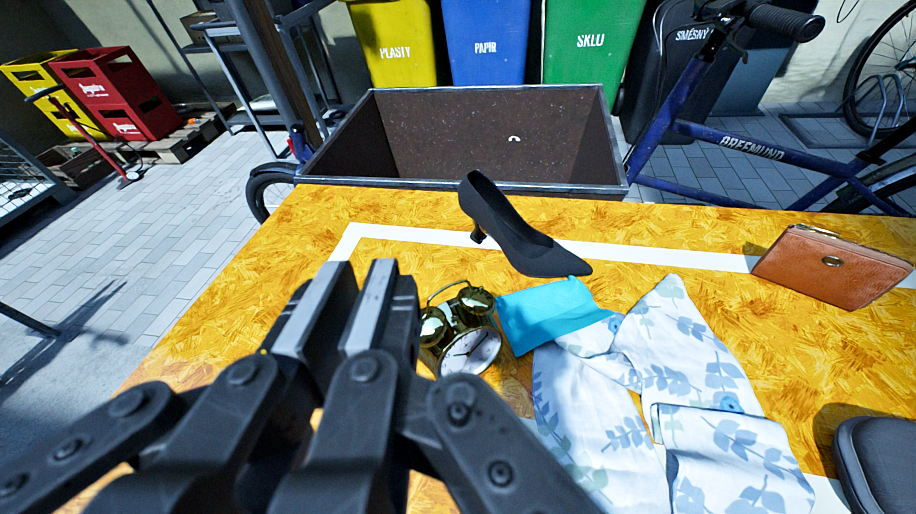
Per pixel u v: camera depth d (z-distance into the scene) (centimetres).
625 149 209.4
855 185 92.8
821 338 43.5
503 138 133.8
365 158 126.9
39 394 136.3
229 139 281.4
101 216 222.2
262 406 6.0
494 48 183.1
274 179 133.9
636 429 38.6
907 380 39.2
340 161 111.5
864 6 186.3
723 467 33.3
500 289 54.2
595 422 39.5
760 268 49.3
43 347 152.4
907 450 30.5
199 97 310.2
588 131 118.9
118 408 5.9
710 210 61.1
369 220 69.7
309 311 8.1
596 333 44.9
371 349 6.8
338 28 244.7
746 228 57.3
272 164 130.1
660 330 45.2
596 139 106.3
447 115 132.0
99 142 269.8
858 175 171.5
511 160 139.3
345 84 274.9
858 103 200.0
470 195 52.4
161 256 187.6
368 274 9.2
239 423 5.6
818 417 37.7
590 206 65.3
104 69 222.6
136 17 266.4
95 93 235.1
